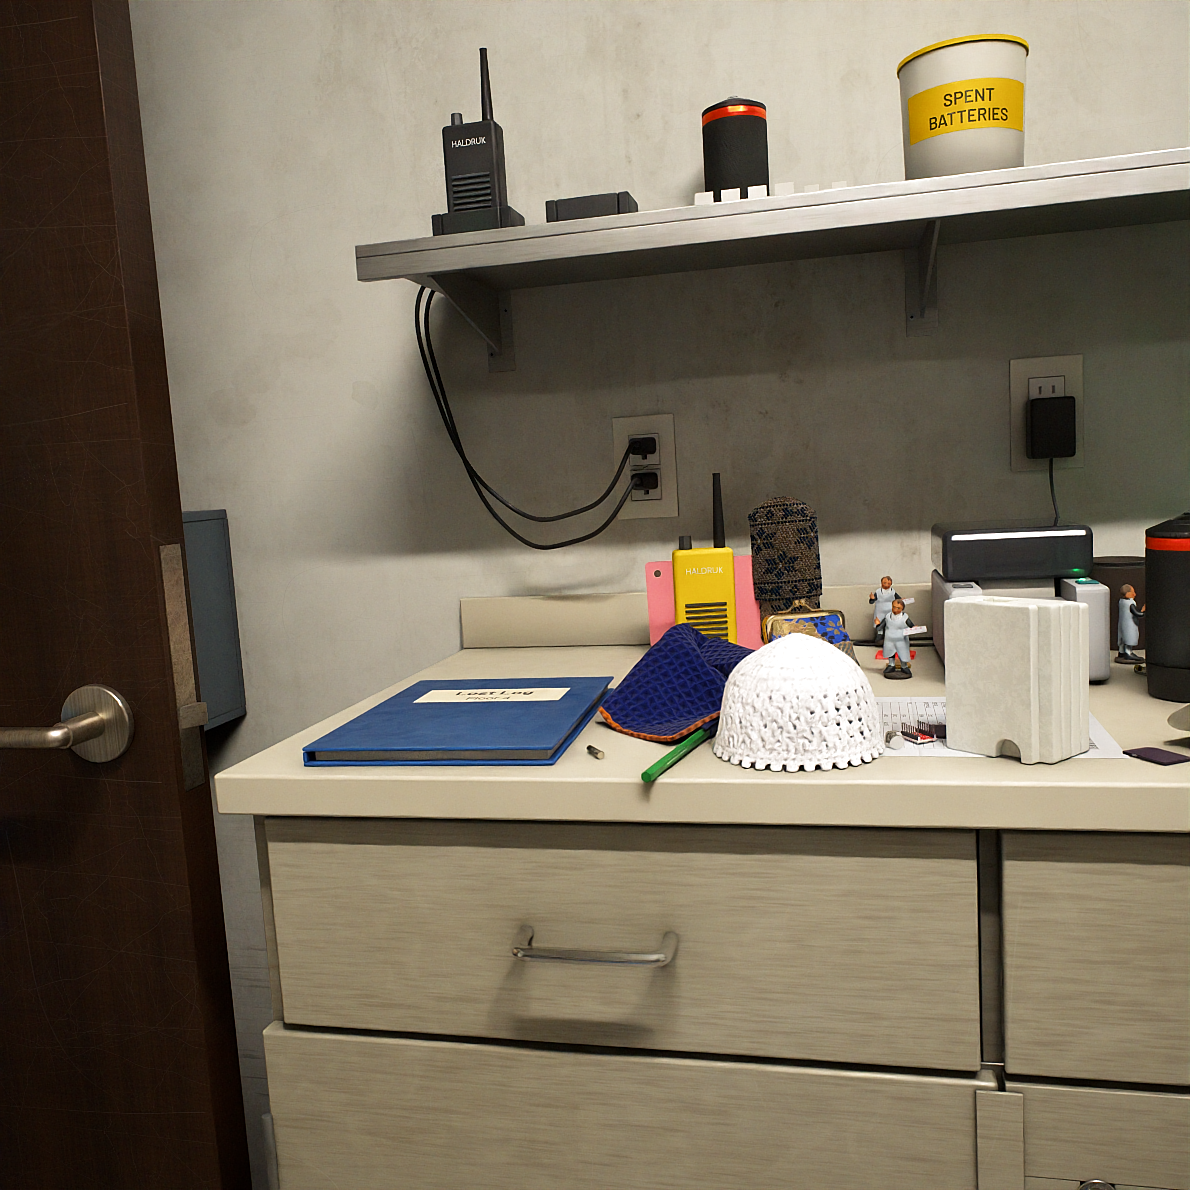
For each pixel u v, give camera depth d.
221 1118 0.891
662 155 1.140
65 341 0.820
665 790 0.676
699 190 1.136
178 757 0.850
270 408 1.282
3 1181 0.942
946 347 1.099
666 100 1.132
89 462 0.829
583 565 1.217
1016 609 0.651
